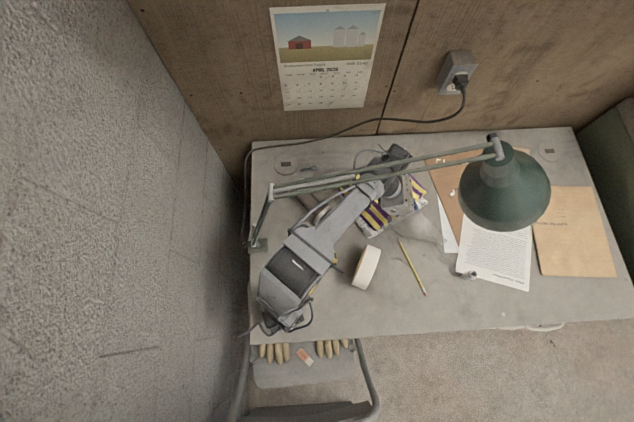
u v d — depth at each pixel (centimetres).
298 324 87.4
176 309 75.6
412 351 152.9
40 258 38.2
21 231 35.9
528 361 151.3
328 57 76.5
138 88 63.5
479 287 91.0
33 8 39.2
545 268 92.0
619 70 86.6
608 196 103.9
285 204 99.6
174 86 81.7
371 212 96.0
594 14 69.1
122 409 52.3
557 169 104.3
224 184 126.2
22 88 37.0
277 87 85.5
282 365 110.1
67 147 43.7
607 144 103.3
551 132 109.2
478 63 81.2
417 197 98.2
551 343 154.1
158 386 64.7
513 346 153.6
